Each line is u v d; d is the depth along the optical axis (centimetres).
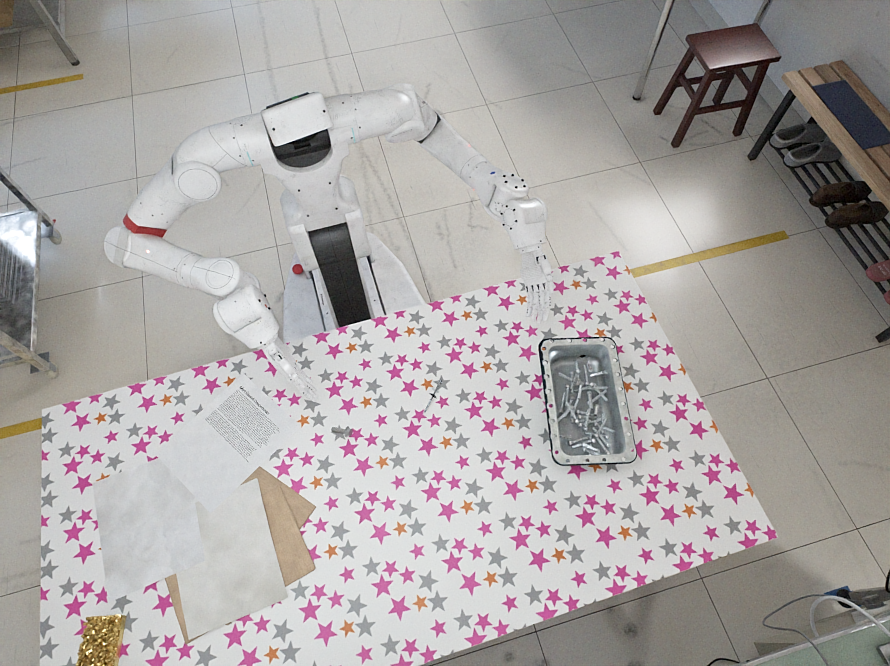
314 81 314.4
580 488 135.8
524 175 282.1
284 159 126.3
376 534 131.6
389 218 271.0
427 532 131.7
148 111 305.3
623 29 331.0
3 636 193.0
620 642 189.9
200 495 136.0
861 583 197.2
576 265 164.5
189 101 308.4
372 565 128.6
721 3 316.7
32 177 285.1
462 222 269.4
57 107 307.3
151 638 122.6
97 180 283.8
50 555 130.5
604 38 327.7
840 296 248.7
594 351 147.6
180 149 120.2
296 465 139.1
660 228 266.4
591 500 134.5
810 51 269.4
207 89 312.5
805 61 273.4
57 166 288.2
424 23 335.7
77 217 273.4
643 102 304.0
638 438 141.2
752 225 266.6
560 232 266.1
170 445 141.4
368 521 133.0
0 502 213.1
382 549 130.1
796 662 121.7
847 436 220.6
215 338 243.1
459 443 141.1
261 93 310.6
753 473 214.6
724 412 225.5
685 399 145.6
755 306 247.0
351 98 123.0
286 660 120.4
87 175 285.3
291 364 129.6
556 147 290.2
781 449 218.6
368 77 315.4
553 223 268.5
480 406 145.4
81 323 247.2
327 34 332.2
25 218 245.5
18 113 305.6
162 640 122.4
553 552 129.4
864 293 249.4
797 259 257.7
